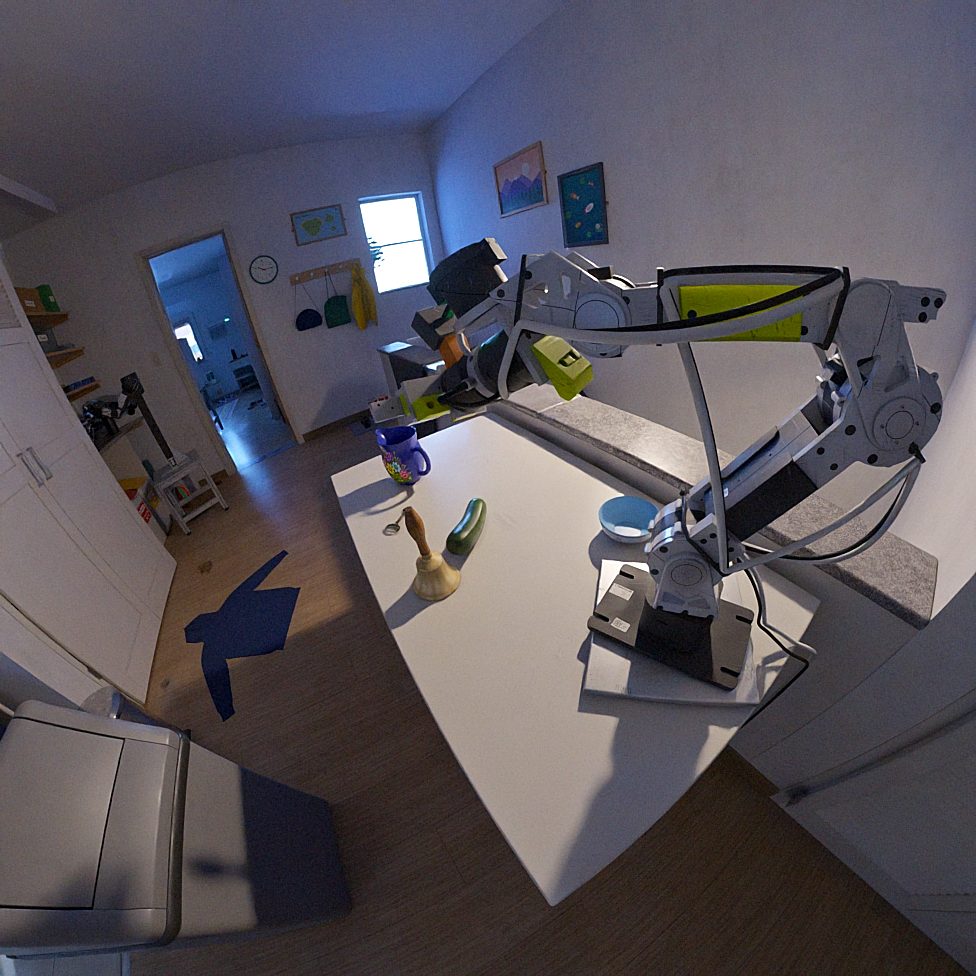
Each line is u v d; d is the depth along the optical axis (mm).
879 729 347
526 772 313
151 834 262
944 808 223
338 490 857
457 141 2086
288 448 3117
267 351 2621
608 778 293
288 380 2848
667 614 361
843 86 463
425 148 2447
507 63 1345
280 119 1494
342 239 2532
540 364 276
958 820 199
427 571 522
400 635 487
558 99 1286
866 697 367
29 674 554
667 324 166
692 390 202
